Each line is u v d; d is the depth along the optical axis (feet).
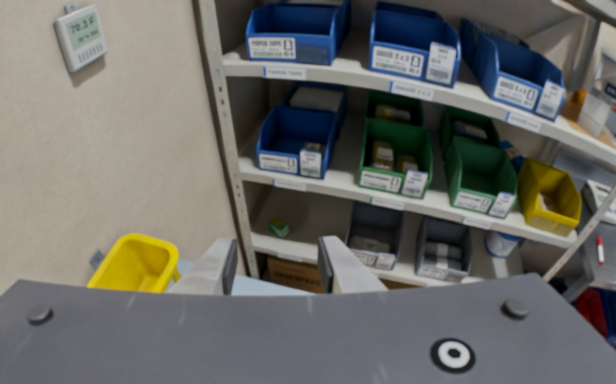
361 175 2.727
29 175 1.144
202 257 0.398
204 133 2.710
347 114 3.786
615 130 2.097
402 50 1.782
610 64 1.649
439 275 3.346
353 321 0.166
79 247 1.562
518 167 2.694
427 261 3.395
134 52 1.600
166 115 2.114
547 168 2.392
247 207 4.211
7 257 1.077
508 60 1.888
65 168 1.362
